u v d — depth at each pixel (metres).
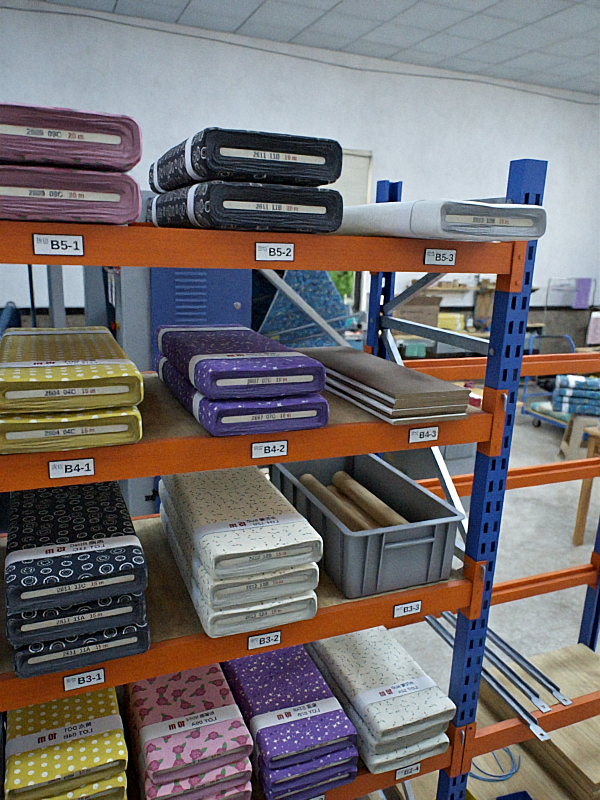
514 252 1.217
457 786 1.563
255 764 1.395
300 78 6.733
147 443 1.034
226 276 2.846
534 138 8.056
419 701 1.461
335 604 1.299
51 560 1.061
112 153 0.886
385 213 1.112
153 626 1.202
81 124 0.868
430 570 1.374
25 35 5.696
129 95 6.143
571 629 3.090
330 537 1.373
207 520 1.234
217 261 1.003
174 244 0.971
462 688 1.479
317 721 1.388
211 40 6.302
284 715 1.399
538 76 7.500
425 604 1.366
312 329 4.509
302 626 1.252
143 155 6.327
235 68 6.455
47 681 1.072
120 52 6.020
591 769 1.885
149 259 0.962
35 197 0.877
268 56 6.550
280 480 1.628
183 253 0.979
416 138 7.426
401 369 1.427
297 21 5.943
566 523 4.298
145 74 6.150
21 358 1.058
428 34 6.170
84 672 1.092
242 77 6.504
